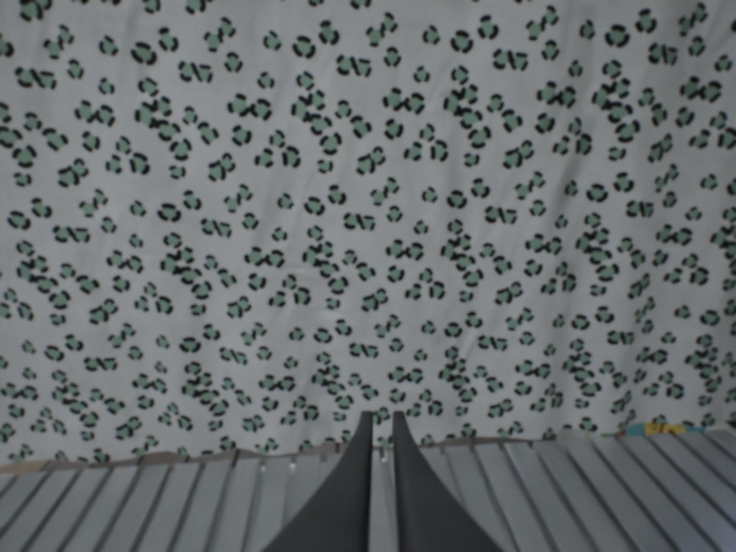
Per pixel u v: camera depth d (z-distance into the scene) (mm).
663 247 578
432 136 519
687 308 601
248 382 599
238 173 516
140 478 595
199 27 472
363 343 591
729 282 586
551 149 521
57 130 505
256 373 590
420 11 481
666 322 611
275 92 498
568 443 626
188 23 473
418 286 571
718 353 615
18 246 533
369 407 620
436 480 106
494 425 639
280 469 600
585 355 616
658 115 519
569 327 602
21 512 562
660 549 471
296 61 490
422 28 486
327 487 103
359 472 110
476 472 582
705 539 491
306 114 507
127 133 501
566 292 583
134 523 528
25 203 520
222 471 601
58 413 606
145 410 621
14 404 606
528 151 522
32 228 529
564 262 569
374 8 476
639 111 514
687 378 629
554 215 544
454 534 85
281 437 619
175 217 538
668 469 575
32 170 511
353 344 592
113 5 465
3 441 621
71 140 510
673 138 535
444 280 572
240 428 632
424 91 505
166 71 492
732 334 612
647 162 532
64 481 595
